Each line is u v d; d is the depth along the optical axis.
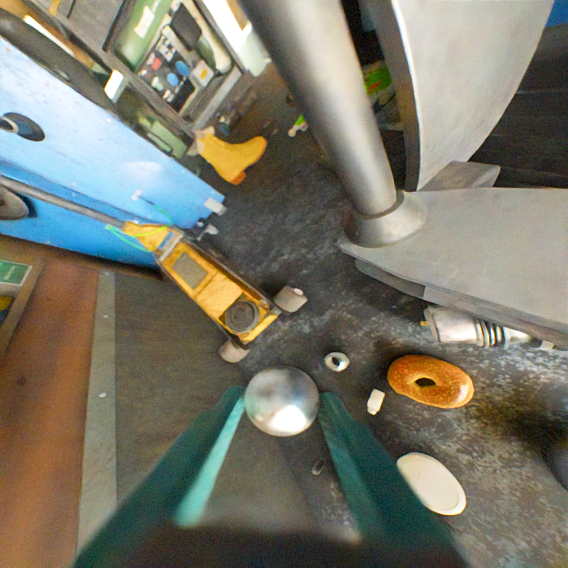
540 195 0.106
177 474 0.051
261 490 0.321
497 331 0.228
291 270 0.541
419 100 0.094
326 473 0.348
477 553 0.236
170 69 1.198
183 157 1.513
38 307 0.353
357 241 0.148
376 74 0.578
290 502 0.332
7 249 0.626
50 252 0.721
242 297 0.621
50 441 0.234
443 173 0.148
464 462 0.264
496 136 0.195
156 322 0.489
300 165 0.662
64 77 0.625
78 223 0.701
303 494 0.356
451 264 0.119
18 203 0.558
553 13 0.135
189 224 0.885
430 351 0.319
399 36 0.077
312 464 0.365
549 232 0.100
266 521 0.291
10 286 0.383
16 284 0.387
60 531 0.192
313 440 0.377
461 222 0.123
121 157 0.609
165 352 0.431
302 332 0.462
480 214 0.119
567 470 0.199
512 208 0.111
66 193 0.622
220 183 0.981
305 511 0.335
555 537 0.212
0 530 0.175
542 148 0.182
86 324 0.380
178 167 0.693
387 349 0.354
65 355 0.317
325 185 0.568
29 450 0.220
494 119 0.138
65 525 0.196
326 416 0.093
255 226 0.700
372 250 0.150
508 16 0.086
